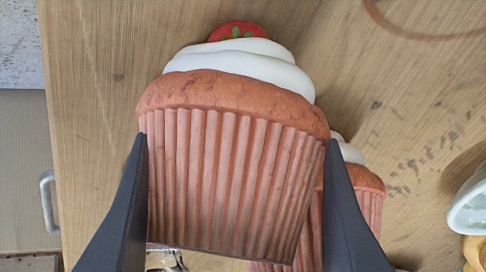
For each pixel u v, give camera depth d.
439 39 0.245
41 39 0.211
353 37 0.235
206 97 0.179
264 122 0.181
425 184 0.365
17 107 1.657
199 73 0.185
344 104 0.275
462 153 0.337
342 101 0.273
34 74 1.647
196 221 0.183
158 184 0.190
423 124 0.302
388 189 0.363
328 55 0.242
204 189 0.182
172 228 0.187
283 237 0.191
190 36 0.220
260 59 0.189
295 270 0.239
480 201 0.375
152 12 0.207
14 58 1.582
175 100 0.183
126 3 0.201
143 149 0.183
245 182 0.182
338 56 0.244
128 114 0.255
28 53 1.574
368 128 0.297
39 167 1.591
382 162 0.331
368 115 0.287
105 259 0.158
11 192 1.542
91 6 0.200
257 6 0.212
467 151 0.336
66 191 0.303
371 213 0.250
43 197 0.521
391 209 0.391
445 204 0.398
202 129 0.183
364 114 0.285
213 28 0.218
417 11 0.228
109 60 0.224
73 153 0.275
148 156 0.194
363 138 0.305
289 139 0.185
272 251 0.188
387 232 0.426
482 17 0.238
